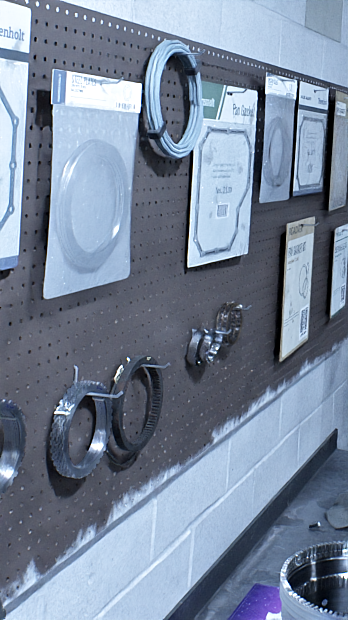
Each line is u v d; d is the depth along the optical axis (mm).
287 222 2458
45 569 1401
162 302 1737
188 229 1831
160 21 1715
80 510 1491
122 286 1578
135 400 1656
